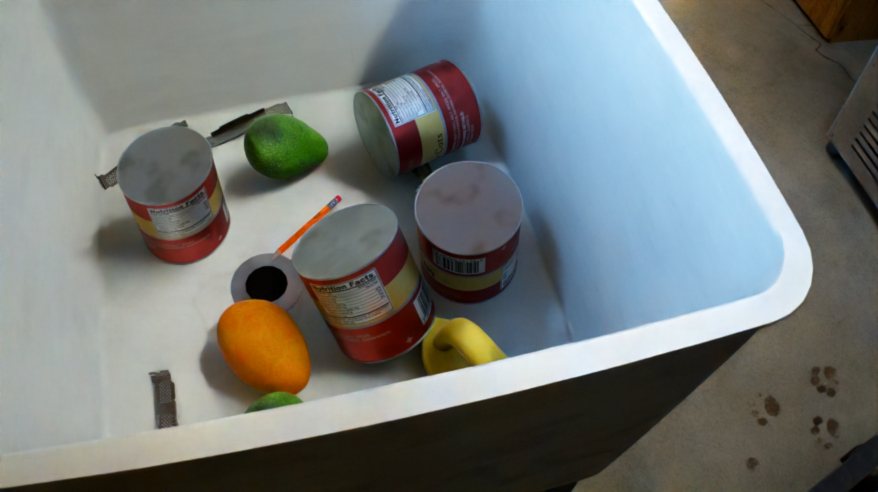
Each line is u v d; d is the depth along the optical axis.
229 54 0.787
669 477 1.171
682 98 0.461
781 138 1.615
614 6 0.525
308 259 0.616
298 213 0.770
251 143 0.731
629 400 0.431
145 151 0.680
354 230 0.628
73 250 0.653
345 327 0.623
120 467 0.302
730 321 0.357
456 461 0.446
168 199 0.650
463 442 0.410
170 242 0.697
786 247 0.384
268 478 0.381
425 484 0.481
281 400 0.567
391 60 0.856
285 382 0.619
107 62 0.746
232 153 0.811
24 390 0.478
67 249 0.637
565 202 0.676
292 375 0.620
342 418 0.323
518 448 0.458
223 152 0.812
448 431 0.383
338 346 0.688
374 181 0.797
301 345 0.635
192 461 0.310
